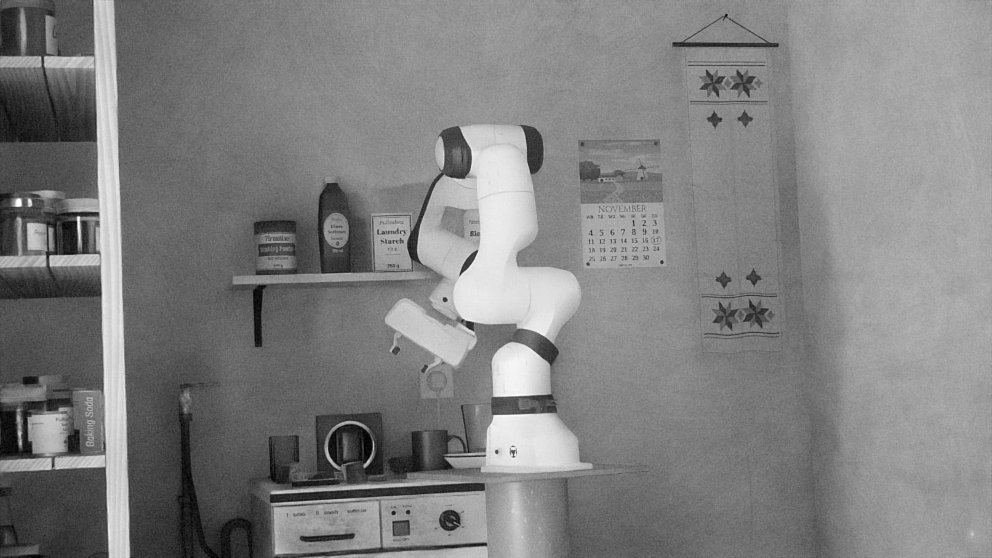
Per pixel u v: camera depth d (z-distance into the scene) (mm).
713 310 4257
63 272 2655
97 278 2811
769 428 4277
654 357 4222
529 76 4204
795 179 4347
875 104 3888
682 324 4245
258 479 3809
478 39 4181
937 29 3588
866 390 3976
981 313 3438
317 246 4048
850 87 4016
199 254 3982
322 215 3936
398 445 4055
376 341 4063
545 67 4215
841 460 4124
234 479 3960
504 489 3092
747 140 4314
